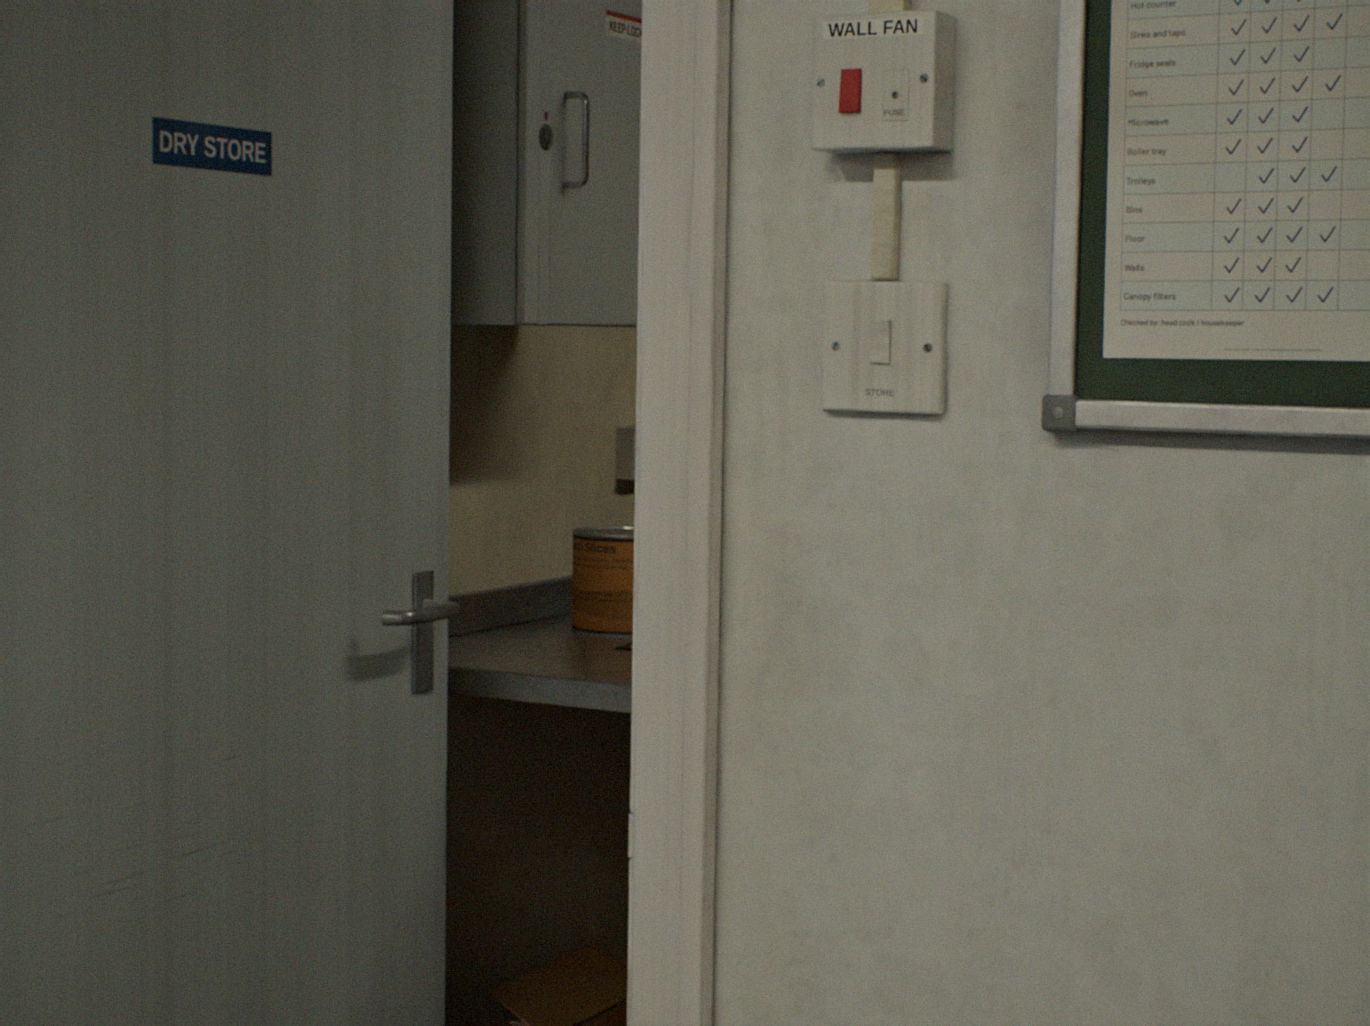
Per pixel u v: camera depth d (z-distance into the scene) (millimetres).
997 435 1462
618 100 3179
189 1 2455
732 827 1575
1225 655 1401
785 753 1551
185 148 2462
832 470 1520
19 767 2295
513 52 2977
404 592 2867
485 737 3493
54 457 2314
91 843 2393
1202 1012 1423
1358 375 1339
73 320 2328
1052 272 1419
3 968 2291
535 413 3568
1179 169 1380
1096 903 1451
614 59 3164
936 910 1505
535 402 3566
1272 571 1383
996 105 1448
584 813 3770
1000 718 1474
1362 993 1374
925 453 1487
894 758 1512
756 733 1561
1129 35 1390
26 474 2281
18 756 2293
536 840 3641
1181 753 1418
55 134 2291
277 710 2656
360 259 2748
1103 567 1434
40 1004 2340
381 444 2807
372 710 2821
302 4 2624
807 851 1548
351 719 2784
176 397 2472
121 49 2367
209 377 2518
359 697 2796
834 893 1540
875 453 1504
